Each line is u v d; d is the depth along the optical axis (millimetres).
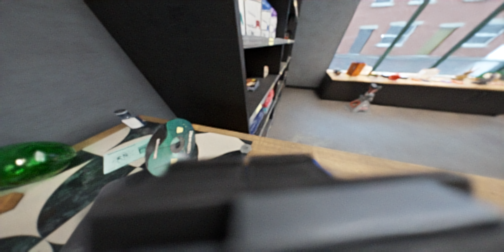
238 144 267
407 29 1696
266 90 699
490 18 1458
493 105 1604
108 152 248
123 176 204
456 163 1069
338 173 209
